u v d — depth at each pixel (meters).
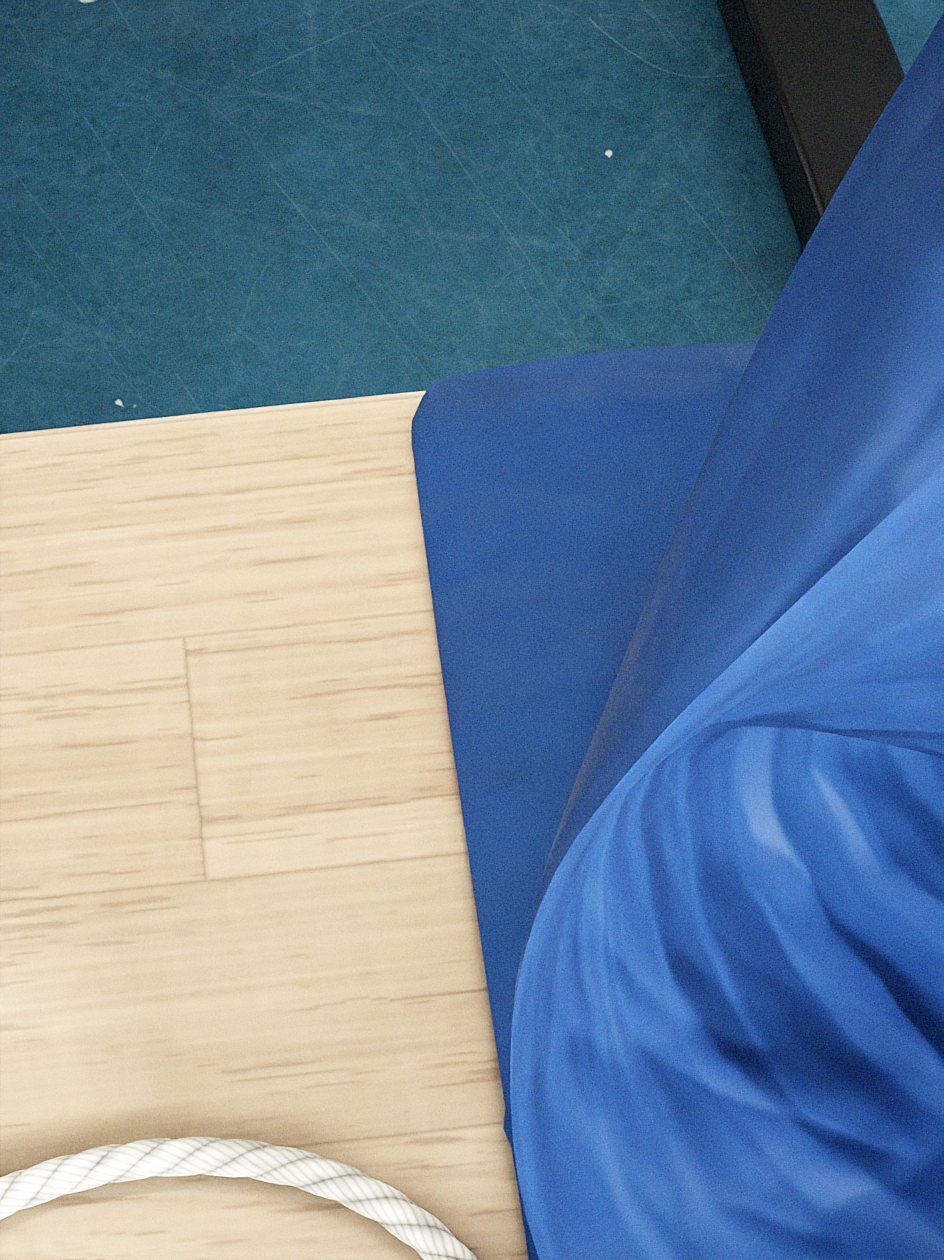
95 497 0.425
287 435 0.433
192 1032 0.370
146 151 1.643
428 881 0.385
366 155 1.640
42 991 0.374
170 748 0.398
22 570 0.417
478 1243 0.352
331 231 1.602
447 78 1.681
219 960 0.377
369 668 0.406
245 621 0.411
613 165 1.636
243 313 1.564
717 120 1.660
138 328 1.557
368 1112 0.363
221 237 1.599
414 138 1.649
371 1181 0.352
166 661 0.407
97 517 0.423
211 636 0.409
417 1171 0.358
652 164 1.637
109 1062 0.367
